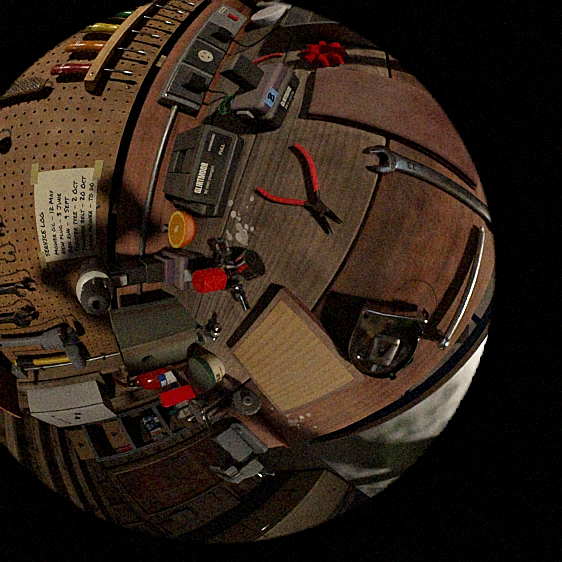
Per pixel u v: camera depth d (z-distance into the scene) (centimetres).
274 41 9.4
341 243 15.5
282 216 20.9
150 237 42.9
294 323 19.5
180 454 135.9
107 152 23.9
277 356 21.6
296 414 20.0
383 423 8.5
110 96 15.8
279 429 22.5
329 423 15.0
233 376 31.8
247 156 23.5
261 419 24.8
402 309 9.4
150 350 32.1
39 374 39.8
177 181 25.8
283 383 20.8
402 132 5.4
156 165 30.8
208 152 21.4
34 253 23.1
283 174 19.6
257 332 24.2
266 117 15.9
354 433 11.9
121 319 33.5
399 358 7.9
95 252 34.5
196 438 162.4
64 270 30.7
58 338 31.0
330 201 15.6
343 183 13.9
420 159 5.3
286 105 14.7
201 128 19.7
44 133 12.0
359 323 12.0
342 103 9.2
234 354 28.7
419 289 8.4
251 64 9.8
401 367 7.5
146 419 125.2
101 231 33.5
